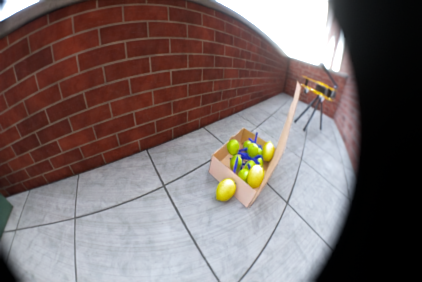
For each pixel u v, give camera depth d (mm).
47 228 291
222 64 732
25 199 356
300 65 1290
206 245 310
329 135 581
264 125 854
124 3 359
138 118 624
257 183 369
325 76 853
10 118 261
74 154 519
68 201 426
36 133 369
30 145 363
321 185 296
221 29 611
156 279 236
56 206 389
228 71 784
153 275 246
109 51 428
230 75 810
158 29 477
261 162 476
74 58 364
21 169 355
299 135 679
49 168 460
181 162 634
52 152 447
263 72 1063
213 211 407
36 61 271
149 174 581
